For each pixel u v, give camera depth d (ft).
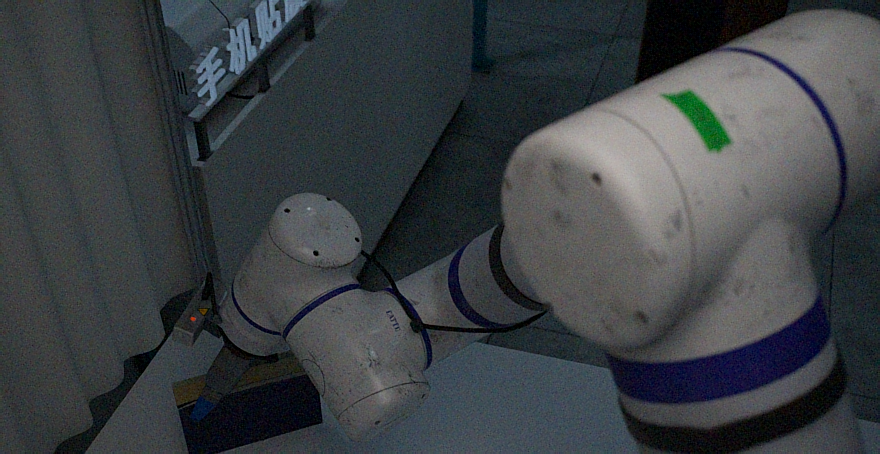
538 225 1.962
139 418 4.704
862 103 1.997
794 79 1.966
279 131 6.886
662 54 10.081
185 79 6.366
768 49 2.036
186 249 5.243
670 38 9.929
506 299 3.325
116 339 4.878
